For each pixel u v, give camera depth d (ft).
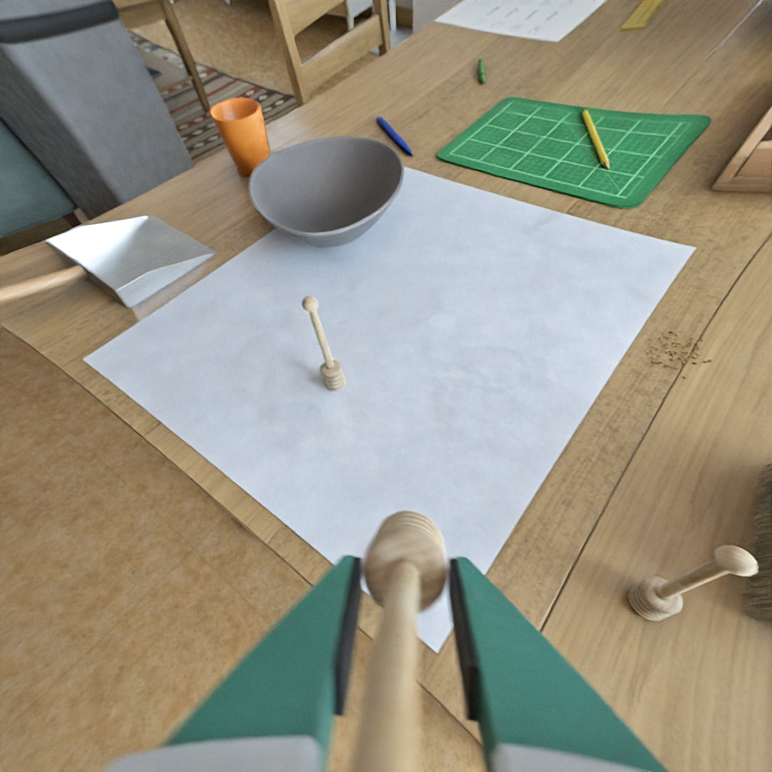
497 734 0.213
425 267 1.746
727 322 1.444
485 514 1.136
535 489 1.164
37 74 4.796
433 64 2.913
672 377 1.338
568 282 1.620
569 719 0.222
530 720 0.220
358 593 0.332
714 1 2.698
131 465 4.243
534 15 3.105
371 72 2.937
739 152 1.798
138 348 1.611
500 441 1.257
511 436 1.263
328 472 1.246
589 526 1.099
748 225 1.699
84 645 3.381
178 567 3.626
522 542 1.090
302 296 1.708
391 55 3.061
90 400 4.770
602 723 0.222
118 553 3.746
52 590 3.636
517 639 0.268
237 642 3.264
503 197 1.980
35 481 4.237
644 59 2.550
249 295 1.737
